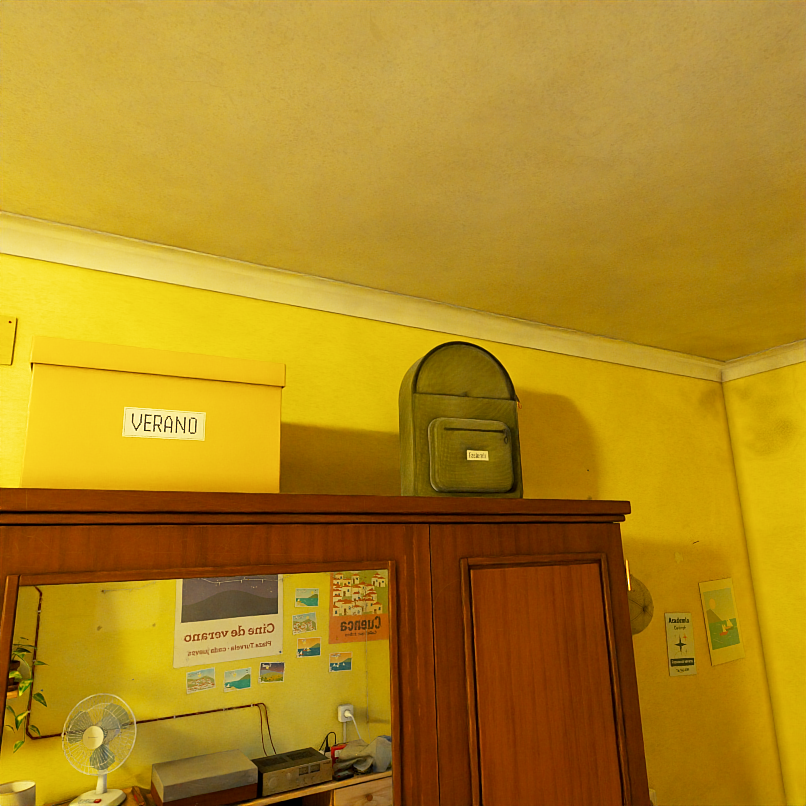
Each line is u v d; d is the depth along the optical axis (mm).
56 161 1181
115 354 1019
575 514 1287
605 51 954
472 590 1118
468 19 889
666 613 2218
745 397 2611
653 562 2244
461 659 1081
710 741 2193
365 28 900
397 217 1414
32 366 989
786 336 2325
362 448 1744
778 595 2422
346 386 1761
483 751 1059
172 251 1529
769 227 1508
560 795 1118
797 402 2428
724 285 1844
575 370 2255
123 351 1026
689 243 1577
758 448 2543
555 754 1132
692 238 1552
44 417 956
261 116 1075
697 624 2291
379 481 1749
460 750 1042
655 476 2351
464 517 1136
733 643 2365
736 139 1173
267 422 1117
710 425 2599
